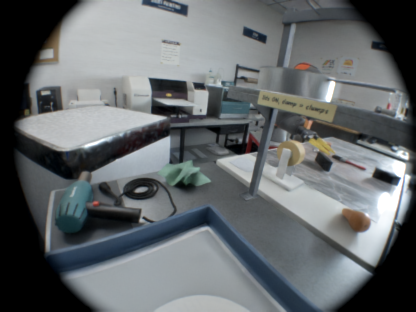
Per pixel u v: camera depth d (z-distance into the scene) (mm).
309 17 381
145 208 511
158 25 2049
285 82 320
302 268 380
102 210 409
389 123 189
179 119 1812
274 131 1521
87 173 533
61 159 578
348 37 2698
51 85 1640
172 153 2557
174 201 559
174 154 2532
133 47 1993
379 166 1108
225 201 591
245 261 379
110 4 1661
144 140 977
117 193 549
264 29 3010
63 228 356
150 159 1074
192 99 2044
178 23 2174
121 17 1786
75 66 1719
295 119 846
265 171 790
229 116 2420
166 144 1217
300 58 3509
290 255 414
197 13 2256
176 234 435
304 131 808
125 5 1754
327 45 3027
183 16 2172
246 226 495
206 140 3195
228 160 906
